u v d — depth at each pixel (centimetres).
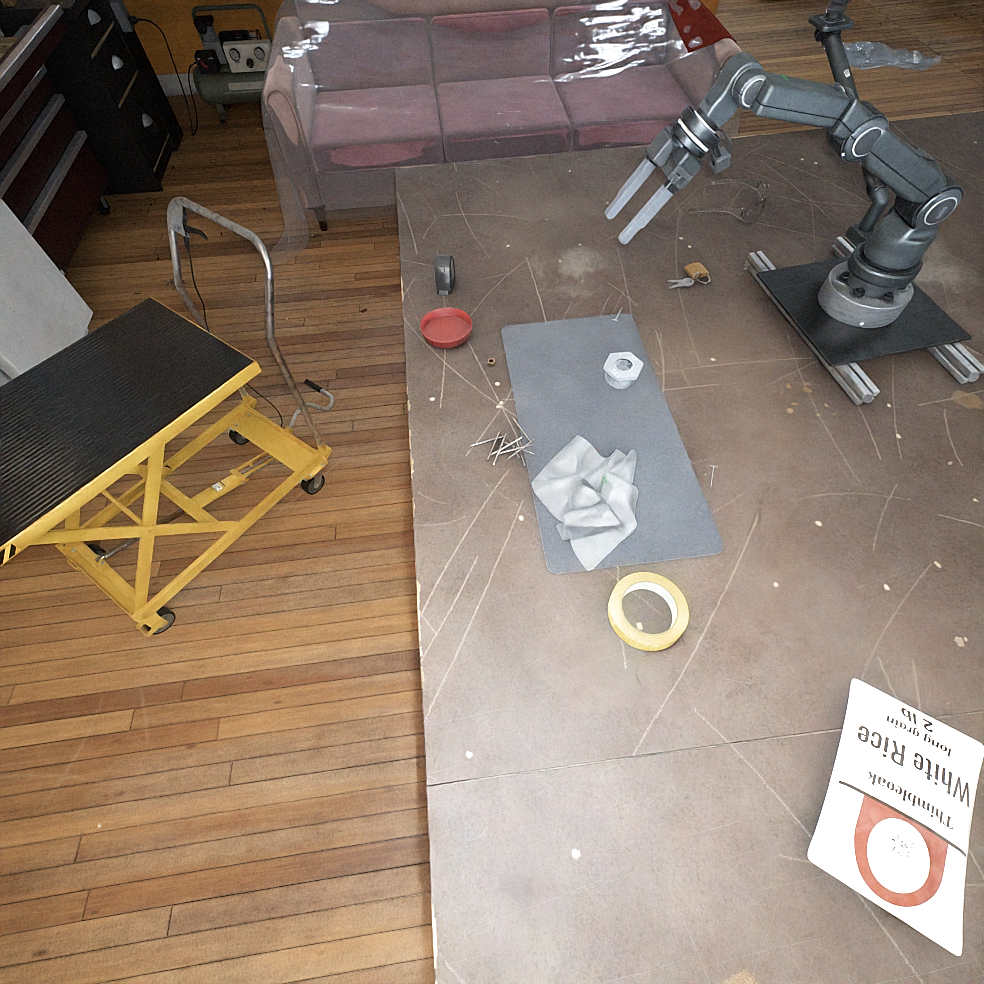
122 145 286.3
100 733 152.9
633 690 72.8
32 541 117.8
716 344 108.4
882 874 59.1
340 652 163.5
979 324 109.7
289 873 134.4
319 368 229.3
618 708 71.6
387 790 143.5
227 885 133.5
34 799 144.6
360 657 162.6
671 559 82.8
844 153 79.5
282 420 214.0
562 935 59.3
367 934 127.9
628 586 78.1
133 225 289.0
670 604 78.4
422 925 128.6
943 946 56.7
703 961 58.0
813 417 97.7
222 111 349.8
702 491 89.7
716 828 64.2
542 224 132.3
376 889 132.3
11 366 190.5
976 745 66.5
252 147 332.6
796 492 89.2
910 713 68.3
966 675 73.2
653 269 121.9
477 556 84.0
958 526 85.3
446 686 73.5
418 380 104.8
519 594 80.5
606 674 74.0
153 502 143.6
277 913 130.3
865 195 135.5
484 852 63.4
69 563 174.3
